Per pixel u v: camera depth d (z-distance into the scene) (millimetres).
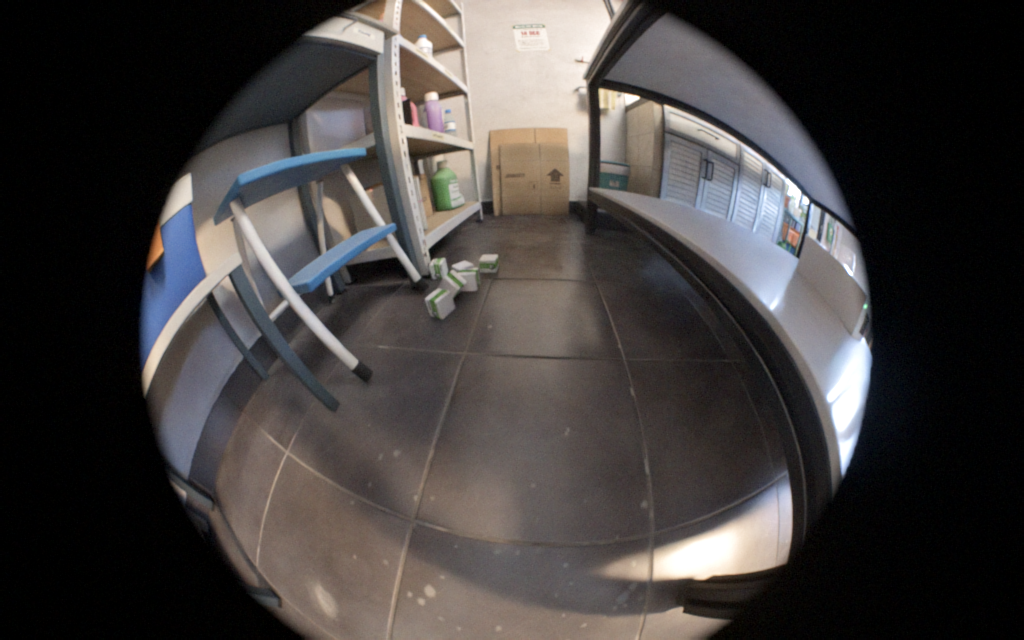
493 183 1223
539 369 374
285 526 134
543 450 269
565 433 284
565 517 198
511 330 455
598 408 307
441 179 867
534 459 260
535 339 430
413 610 97
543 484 234
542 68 641
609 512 193
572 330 443
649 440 255
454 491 231
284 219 392
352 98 378
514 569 153
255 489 157
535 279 616
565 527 189
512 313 499
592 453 257
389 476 241
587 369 365
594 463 246
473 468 255
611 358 379
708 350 363
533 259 725
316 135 357
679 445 237
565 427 291
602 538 170
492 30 392
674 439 246
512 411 318
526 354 402
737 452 193
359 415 315
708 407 269
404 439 286
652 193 823
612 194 579
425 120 607
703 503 160
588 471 239
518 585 136
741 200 618
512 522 200
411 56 255
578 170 1140
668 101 376
